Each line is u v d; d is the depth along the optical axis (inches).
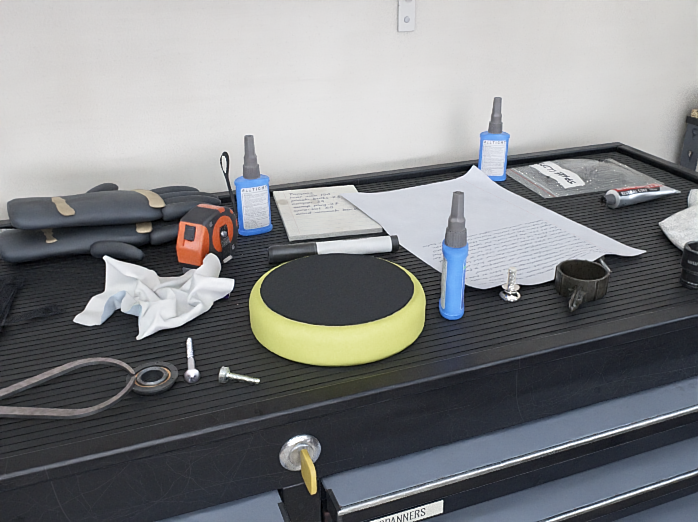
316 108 36.74
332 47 35.71
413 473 20.80
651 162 39.05
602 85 42.61
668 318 23.02
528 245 29.15
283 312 21.53
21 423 18.88
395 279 23.50
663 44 42.98
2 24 30.11
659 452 26.12
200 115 34.75
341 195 33.80
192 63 33.60
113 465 17.55
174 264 27.82
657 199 34.05
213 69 34.06
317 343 20.74
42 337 22.86
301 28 34.76
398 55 37.15
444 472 20.82
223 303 24.93
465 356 21.09
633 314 23.97
